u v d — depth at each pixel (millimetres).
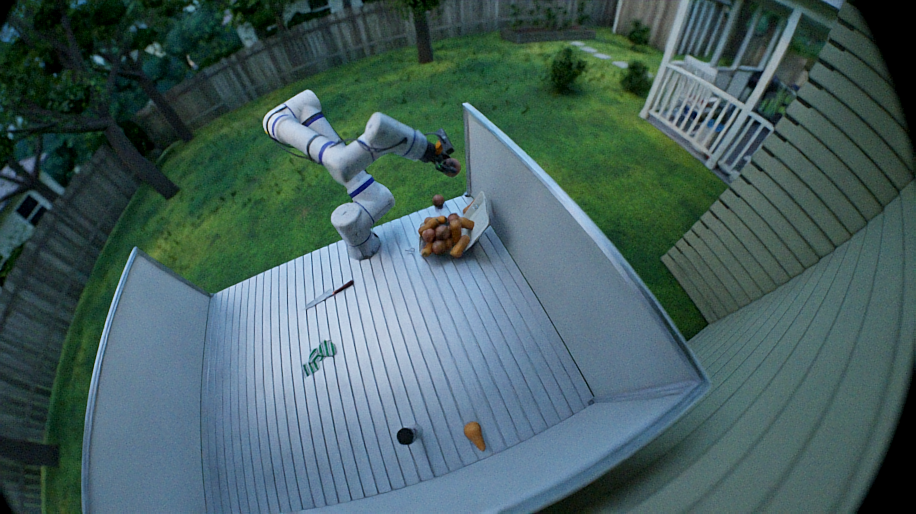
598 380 805
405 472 809
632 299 548
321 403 984
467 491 527
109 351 638
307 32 5342
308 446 886
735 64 2539
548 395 898
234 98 5905
